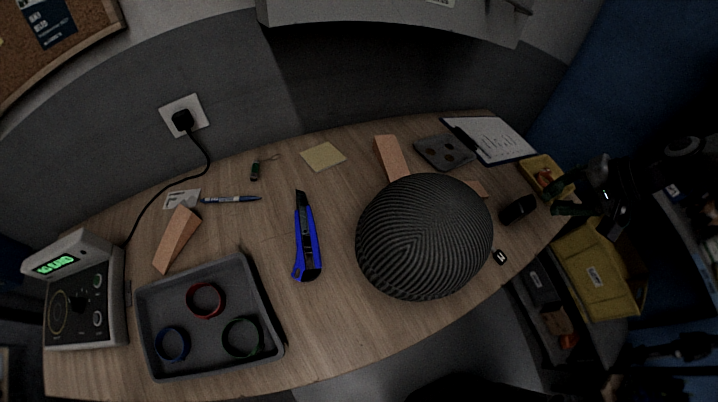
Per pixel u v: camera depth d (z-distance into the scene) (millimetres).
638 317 384
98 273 217
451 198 217
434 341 328
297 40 289
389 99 498
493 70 496
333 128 512
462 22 192
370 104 492
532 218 382
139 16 122
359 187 408
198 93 292
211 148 409
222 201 371
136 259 287
